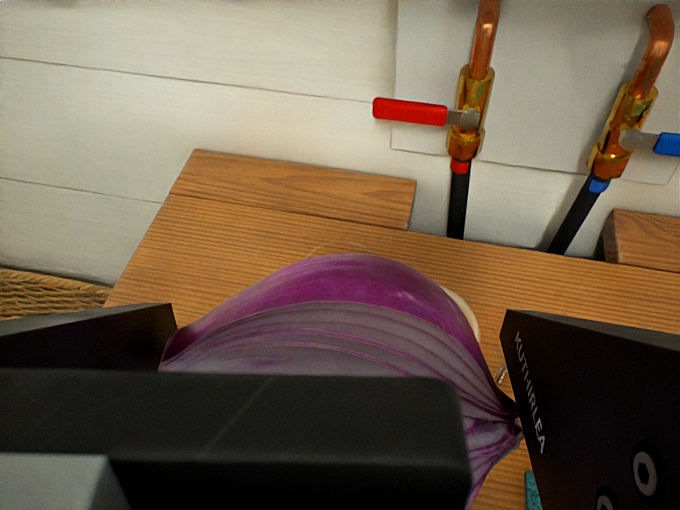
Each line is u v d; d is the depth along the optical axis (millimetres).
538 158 538
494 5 416
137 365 121
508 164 552
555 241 569
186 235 570
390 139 561
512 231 648
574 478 100
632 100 426
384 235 566
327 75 543
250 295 123
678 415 70
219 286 530
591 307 509
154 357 131
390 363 120
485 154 548
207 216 586
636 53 443
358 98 555
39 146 718
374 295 111
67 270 942
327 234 568
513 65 473
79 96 637
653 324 497
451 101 512
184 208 593
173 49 559
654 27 400
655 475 74
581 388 98
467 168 518
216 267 544
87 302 1013
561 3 427
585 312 506
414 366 120
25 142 718
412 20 462
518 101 497
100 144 690
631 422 81
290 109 585
